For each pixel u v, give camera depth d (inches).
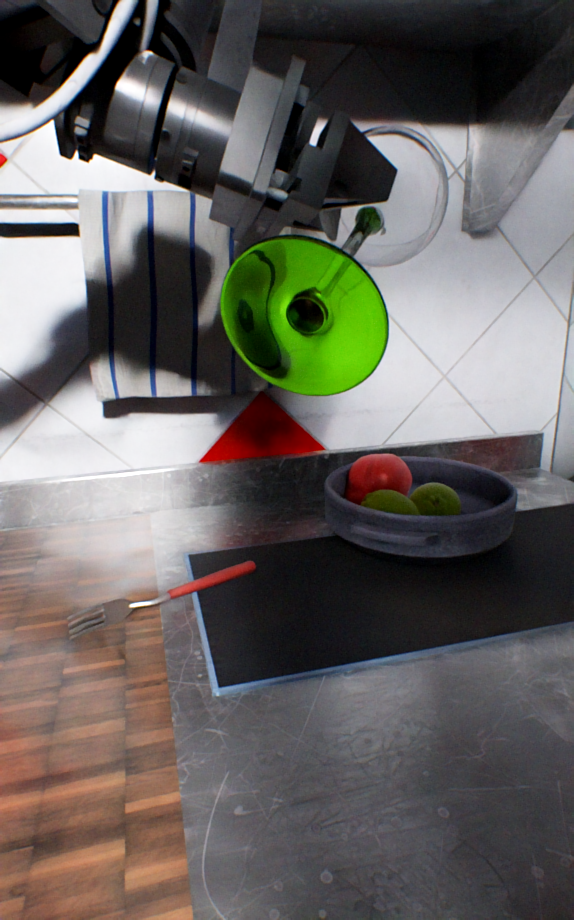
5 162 25.89
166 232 25.60
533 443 36.46
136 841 12.55
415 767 14.34
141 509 31.20
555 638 19.36
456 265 32.69
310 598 22.06
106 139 11.87
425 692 16.98
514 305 34.34
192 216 25.79
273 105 11.34
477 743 15.04
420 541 22.54
